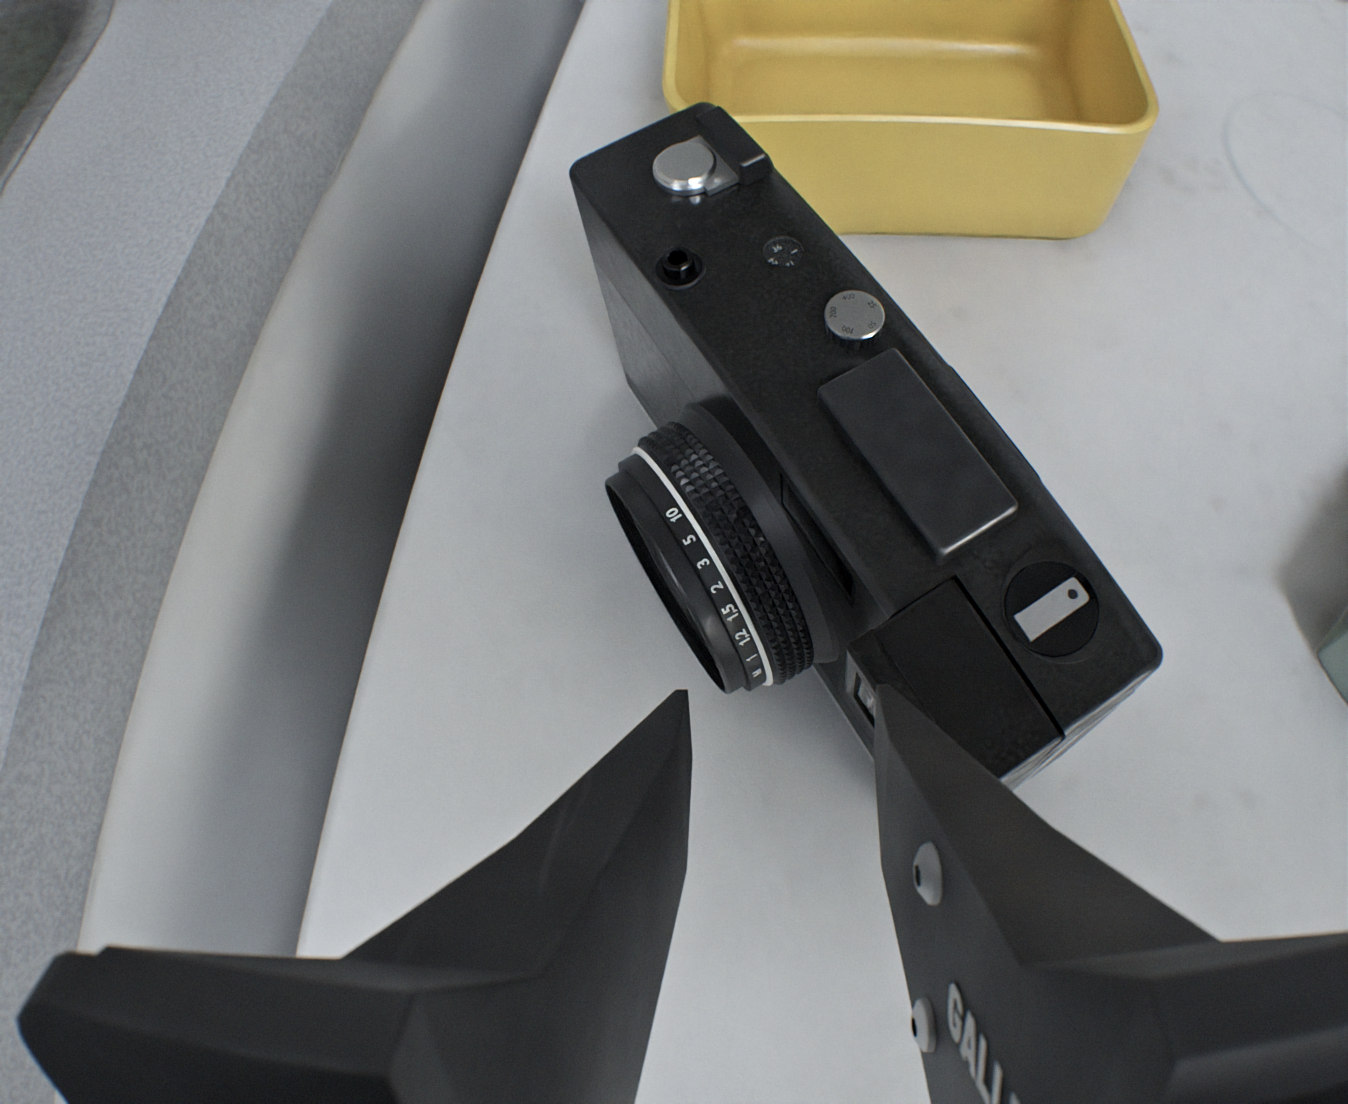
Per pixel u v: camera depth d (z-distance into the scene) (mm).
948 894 87
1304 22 284
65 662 183
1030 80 272
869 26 277
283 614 280
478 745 219
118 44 250
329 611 308
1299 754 195
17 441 193
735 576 169
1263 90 270
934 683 136
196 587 235
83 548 186
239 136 220
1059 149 213
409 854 211
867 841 202
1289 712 199
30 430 193
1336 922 179
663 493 174
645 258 169
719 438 174
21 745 170
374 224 299
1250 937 182
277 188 236
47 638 177
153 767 222
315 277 271
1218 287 243
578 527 236
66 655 183
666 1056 189
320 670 306
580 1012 79
